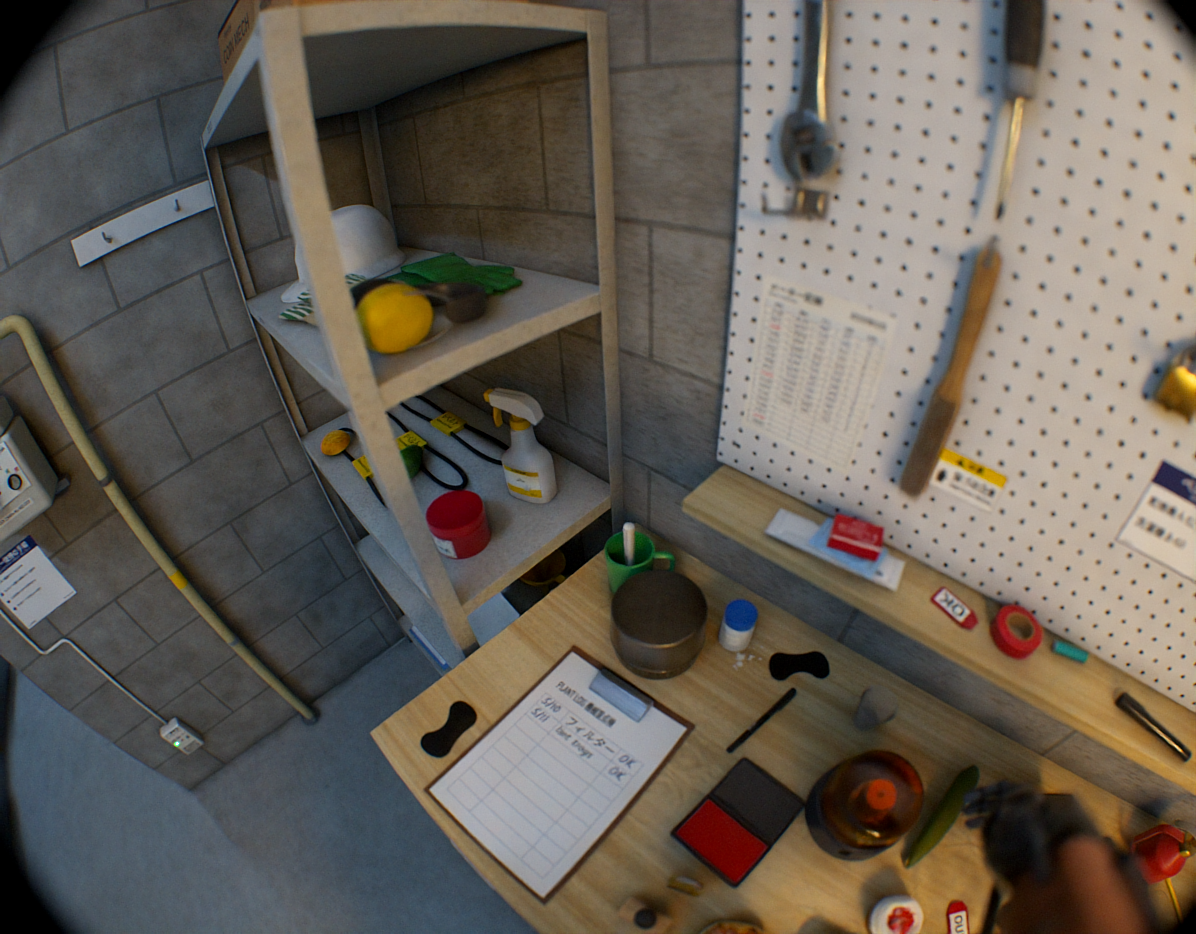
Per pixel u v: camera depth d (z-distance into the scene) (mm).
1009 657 408
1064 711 347
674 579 708
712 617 768
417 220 951
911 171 331
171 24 439
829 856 463
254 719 1261
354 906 928
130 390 729
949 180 312
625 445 846
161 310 726
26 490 502
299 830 1082
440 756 589
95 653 778
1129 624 336
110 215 553
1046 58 196
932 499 475
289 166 305
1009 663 403
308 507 1209
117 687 843
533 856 485
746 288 515
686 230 549
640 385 746
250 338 917
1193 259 186
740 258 499
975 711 567
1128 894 75
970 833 443
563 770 578
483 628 1069
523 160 659
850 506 560
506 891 450
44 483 547
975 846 427
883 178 352
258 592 1161
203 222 720
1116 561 333
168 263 698
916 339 409
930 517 486
